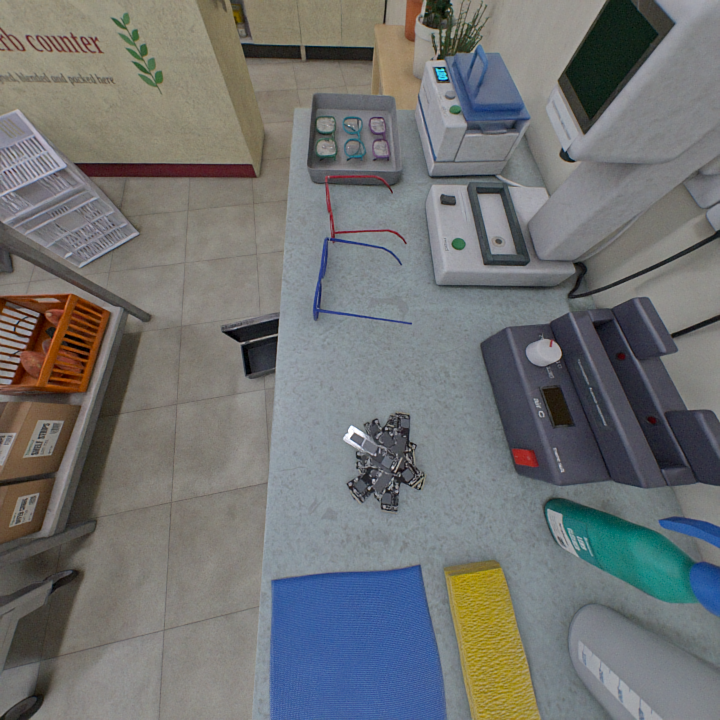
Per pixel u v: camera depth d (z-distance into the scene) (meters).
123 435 1.087
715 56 0.150
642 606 0.260
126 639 0.866
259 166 1.661
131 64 1.113
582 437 0.248
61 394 0.975
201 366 1.203
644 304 0.238
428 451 0.304
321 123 0.484
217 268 1.397
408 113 0.533
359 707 0.227
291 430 0.307
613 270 0.360
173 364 1.202
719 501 0.264
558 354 0.259
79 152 1.448
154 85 1.183
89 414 0.964
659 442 0.232
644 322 0.236
